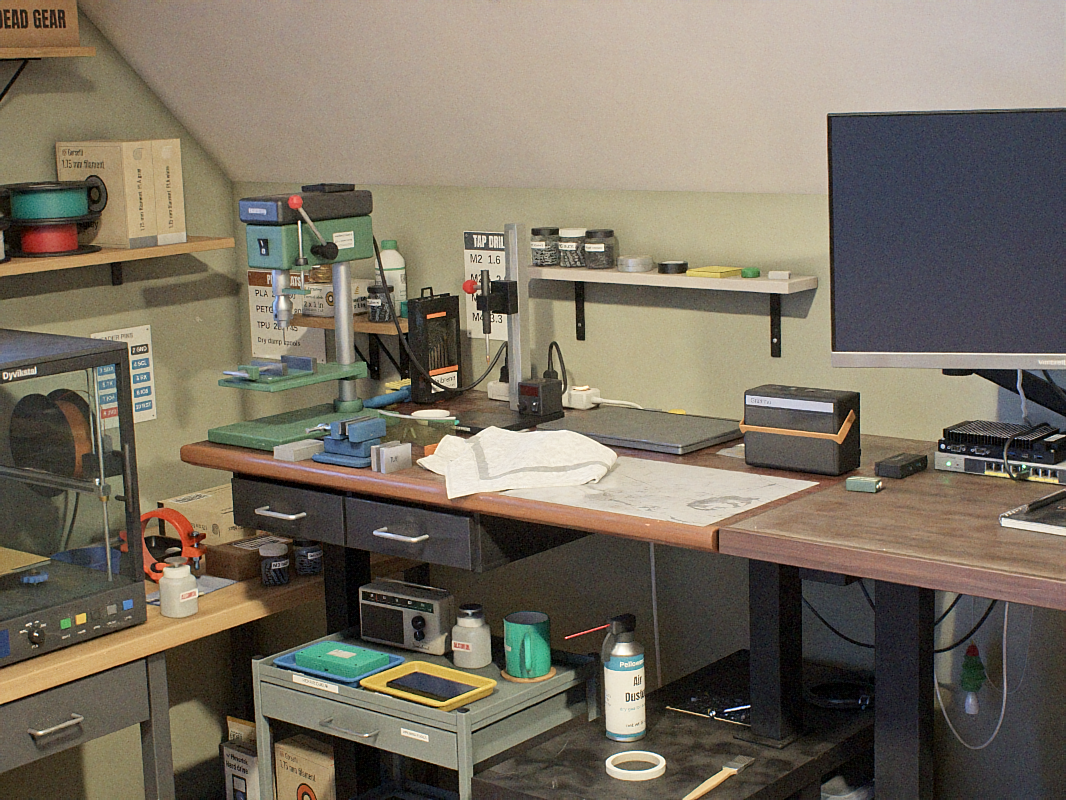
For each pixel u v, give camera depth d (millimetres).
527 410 3378
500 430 3094
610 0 3052
